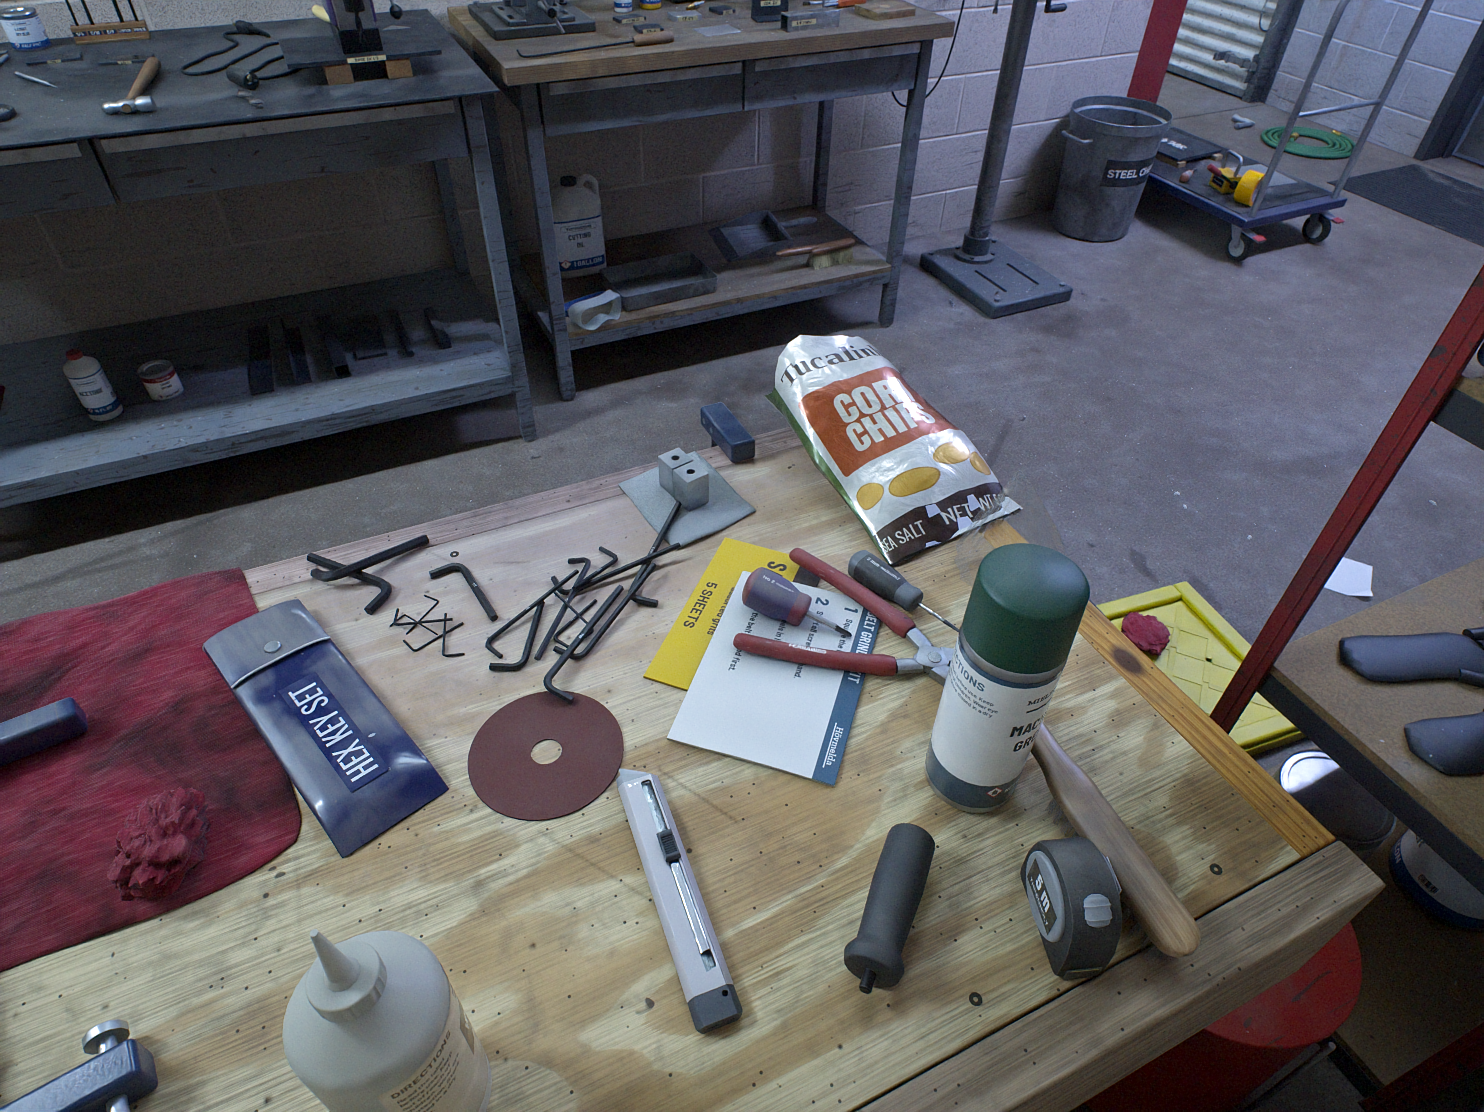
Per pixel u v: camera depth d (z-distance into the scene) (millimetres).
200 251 2485
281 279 2617
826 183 3107
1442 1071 1179
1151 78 3870
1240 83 4924
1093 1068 541
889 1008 542
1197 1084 1100
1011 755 589
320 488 2314
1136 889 563
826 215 3153
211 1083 505
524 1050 521
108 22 2057
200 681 711
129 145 1657
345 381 2282
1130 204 3425
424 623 758
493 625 763
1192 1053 1056
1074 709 710
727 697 704
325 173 1848
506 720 689
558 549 833
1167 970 563
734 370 2773
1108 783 661
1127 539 2232
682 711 694
